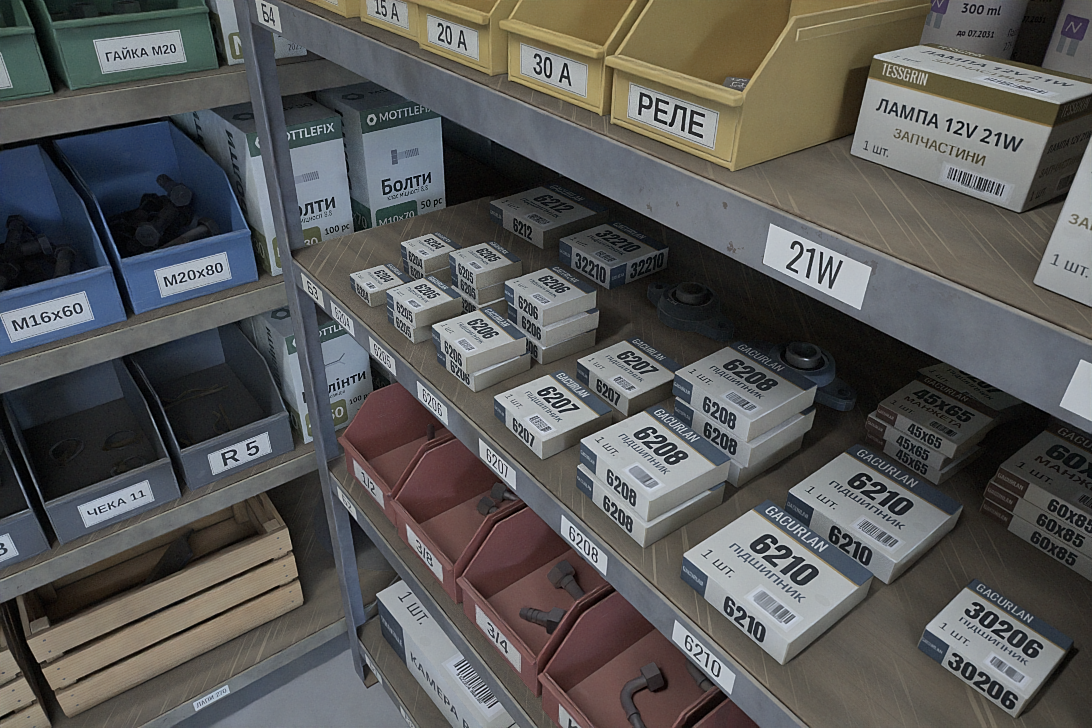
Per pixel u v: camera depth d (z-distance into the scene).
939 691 0.542
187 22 0.915
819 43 0.436
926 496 0.660
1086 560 0.620
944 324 0.349
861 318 0.382
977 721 0.525
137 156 1.226
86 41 0.864
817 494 0.660
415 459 1.107
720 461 0.657
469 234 1.107
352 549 1.389
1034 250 0.367
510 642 0.915
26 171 1.140
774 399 0.688
